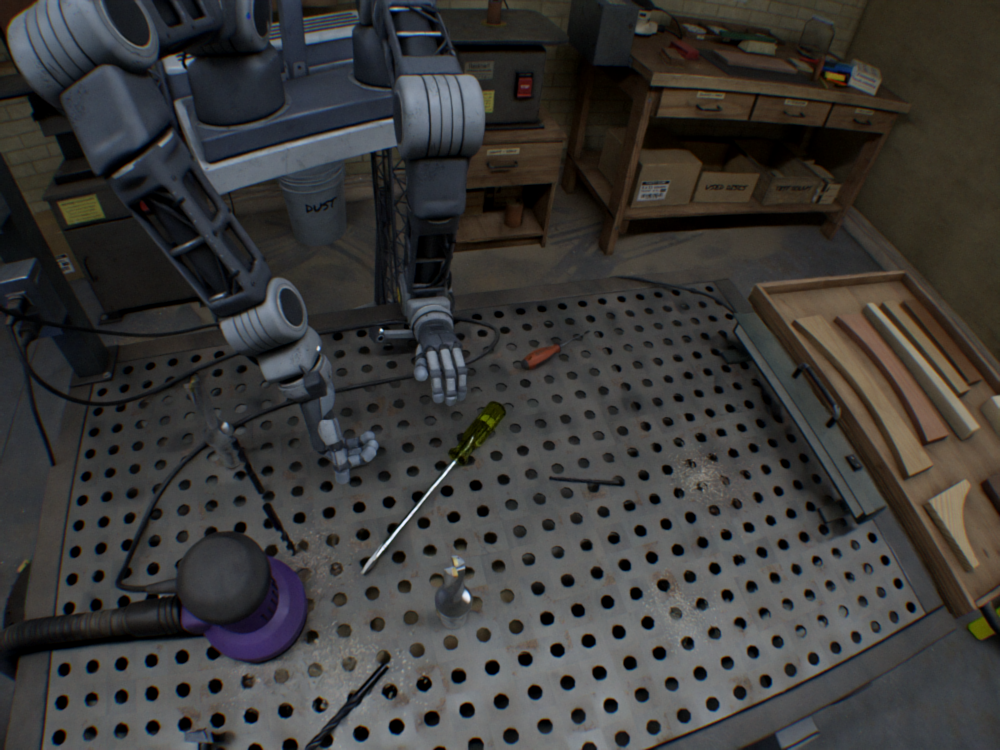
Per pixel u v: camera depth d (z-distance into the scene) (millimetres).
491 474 769
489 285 2323
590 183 2544
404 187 2674
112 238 1751
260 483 703
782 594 681
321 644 602
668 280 1079
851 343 1151
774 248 2725
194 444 754
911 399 1031
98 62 366
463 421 823
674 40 2162
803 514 762
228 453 710
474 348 918
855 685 600
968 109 2038
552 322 973
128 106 387
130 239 1780
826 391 773
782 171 2813
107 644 562
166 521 675
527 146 2074
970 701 1319
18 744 472
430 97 574
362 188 2613
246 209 2509
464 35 1770
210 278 513
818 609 668
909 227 2539
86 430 747
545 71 2409
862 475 726
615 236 2448
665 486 778
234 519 689
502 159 2091
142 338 1984
